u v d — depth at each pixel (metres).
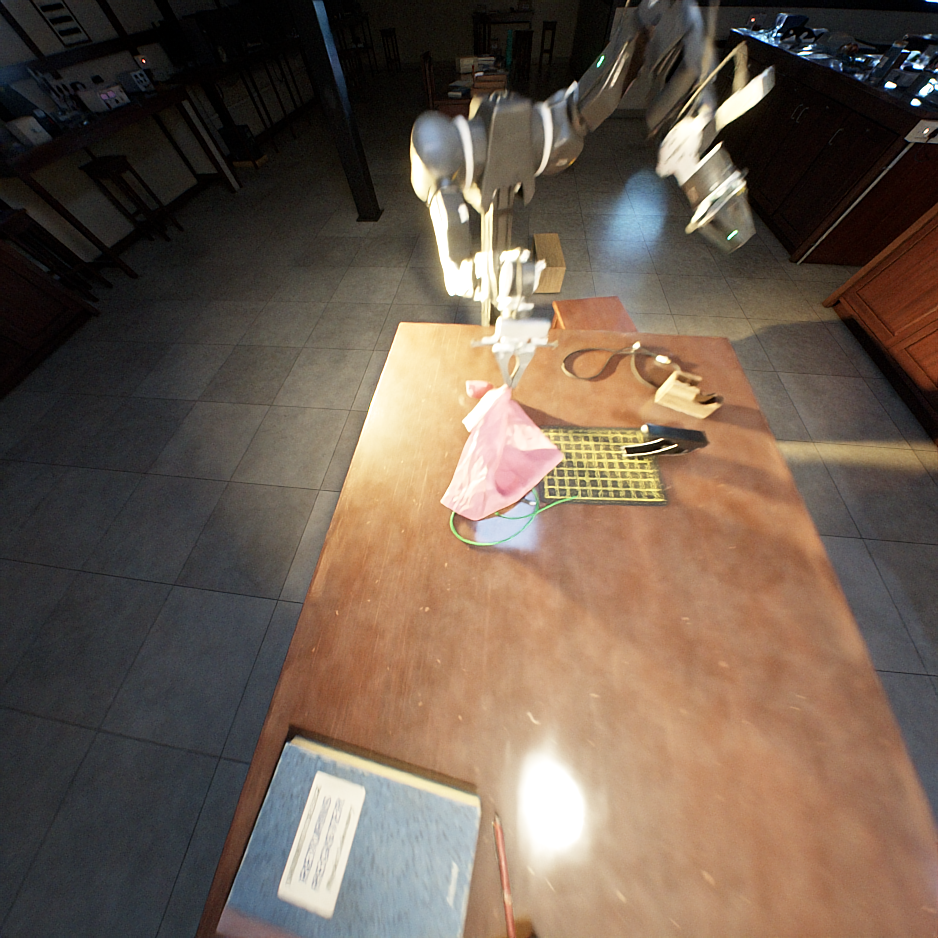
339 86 2.134
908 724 0.966
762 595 0.492
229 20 3.315
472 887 0.350
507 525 0.569
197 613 1.234
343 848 0.354
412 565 0.540
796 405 1.635
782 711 0.418
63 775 0.988
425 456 0.651
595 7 4.314
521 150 0.529
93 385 1.940
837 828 0.357
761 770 0.389
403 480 0.625
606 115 0.506
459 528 0.570
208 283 2.490
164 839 0.907
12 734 1.047
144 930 0.813
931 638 1.081
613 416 0.684
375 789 0.380
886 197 1.873
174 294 2.433
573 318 1.131
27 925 0.816
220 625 1.209
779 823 0.363
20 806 0.949
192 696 1.093
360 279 2.411
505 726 0.425
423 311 2.169
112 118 2.294
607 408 0.696
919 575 1.189
